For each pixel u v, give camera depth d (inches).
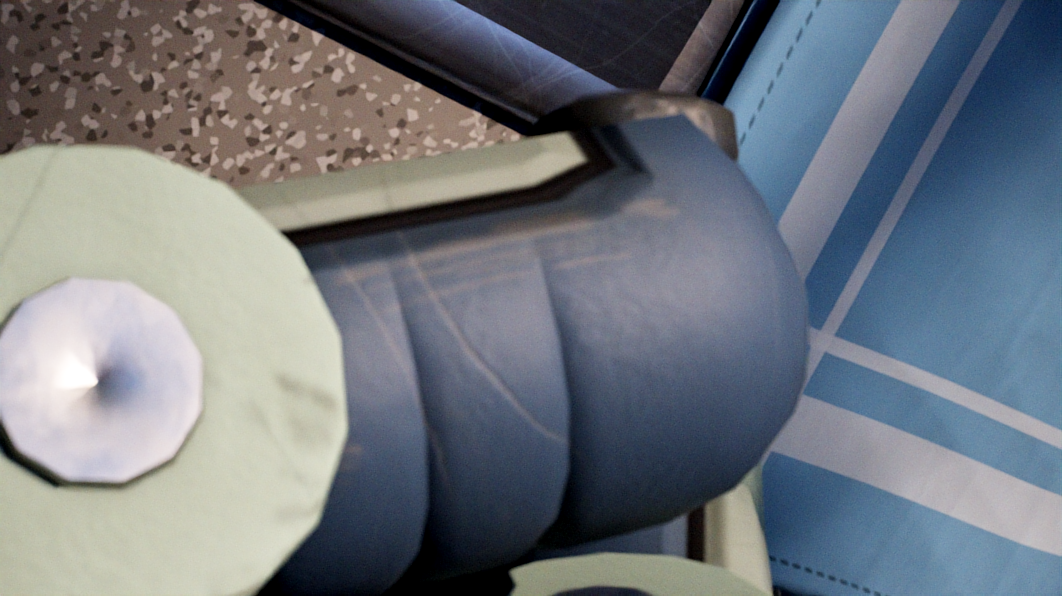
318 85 18.58
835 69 20.38
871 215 21.47
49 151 2.24
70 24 17.42
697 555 3.04
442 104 19.17
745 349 2.50
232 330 2.24
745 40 19.94
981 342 22.86
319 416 2.24
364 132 18.97
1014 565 24.49
